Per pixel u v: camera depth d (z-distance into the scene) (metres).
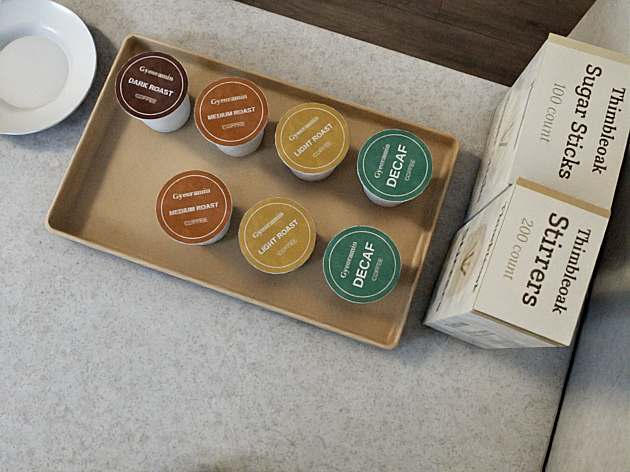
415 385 0.428
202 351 0.433
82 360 0.432
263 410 0.425
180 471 0.418
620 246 0.421
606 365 0.383
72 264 0.446
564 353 0.432
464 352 0.432
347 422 0.423
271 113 0.465
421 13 1.470
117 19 0.484
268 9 1.475
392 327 0.432
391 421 0.423
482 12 1.470
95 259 0.447
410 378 0.429
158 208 0.404
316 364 0.431
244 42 0.480
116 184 0.454
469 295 0.313
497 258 0.294
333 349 0.433
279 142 0.413
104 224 0.449
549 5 1.473
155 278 0.444
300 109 0.417
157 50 0.471
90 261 0.446
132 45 0.469
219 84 0.421
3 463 0.419
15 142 0.464
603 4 0.663
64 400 0.427
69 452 0.420
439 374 0.429
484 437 0.421
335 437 0.421
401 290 0.438
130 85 0.421
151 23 0.483
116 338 0.435
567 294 0.291
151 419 0.424
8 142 0.464
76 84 0.459
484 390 0.427
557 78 0.353
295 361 0.432
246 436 0.422
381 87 0.472
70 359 0.433
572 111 0.349
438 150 0.458
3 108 0.459
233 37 0.481
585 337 0.427
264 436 0.422
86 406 0.426
